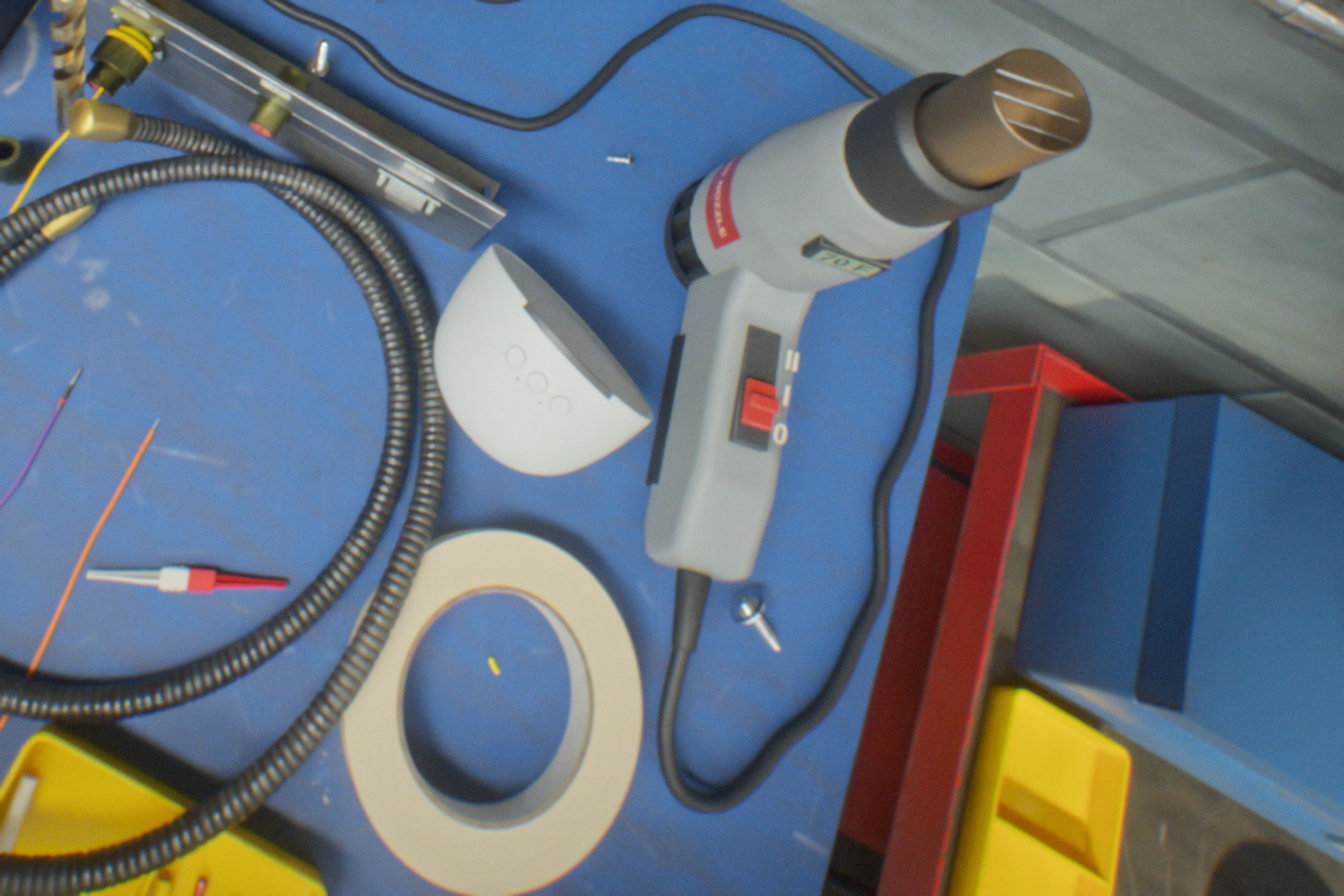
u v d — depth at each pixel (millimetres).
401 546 409
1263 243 578
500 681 425
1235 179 551
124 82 448
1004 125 307
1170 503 574
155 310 459
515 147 525
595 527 457
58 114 455
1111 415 648
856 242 381
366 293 470
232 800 364
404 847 376
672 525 424
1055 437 683
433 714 416
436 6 549
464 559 420
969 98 320
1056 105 328
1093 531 614
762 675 445
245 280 472
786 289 439
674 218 502
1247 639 526
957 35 564
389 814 379
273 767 370
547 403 399
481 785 409
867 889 744
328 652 418
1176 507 569
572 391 397
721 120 554
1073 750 603
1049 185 634
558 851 385
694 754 428
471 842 381
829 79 578
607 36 562
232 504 433
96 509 423
